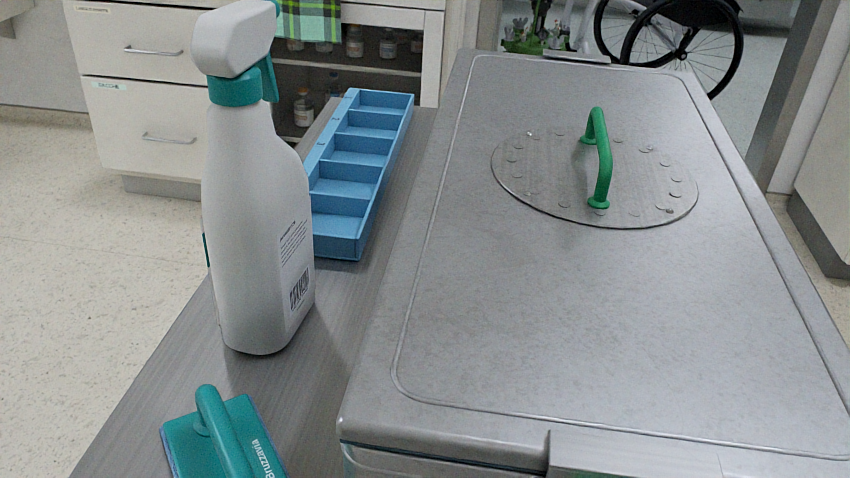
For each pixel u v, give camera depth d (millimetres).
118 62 1958
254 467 419
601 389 334
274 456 427
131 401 473
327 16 1752
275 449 438
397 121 859
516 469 311
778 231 472
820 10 2081
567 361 350
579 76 718
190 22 1852
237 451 378
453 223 457
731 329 379
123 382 1591
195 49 381
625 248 443
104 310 1803
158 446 442
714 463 293
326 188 733
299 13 1745
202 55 381
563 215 469
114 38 1914
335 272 614
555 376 340
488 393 328
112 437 445
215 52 378
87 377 1596
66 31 2533
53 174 2402
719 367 352
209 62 383
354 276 610
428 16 1745
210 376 498
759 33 4548
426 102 1886
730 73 3063
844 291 2062
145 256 2018
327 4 1733
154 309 1819
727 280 418
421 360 345
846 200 2029
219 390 487
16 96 2740
